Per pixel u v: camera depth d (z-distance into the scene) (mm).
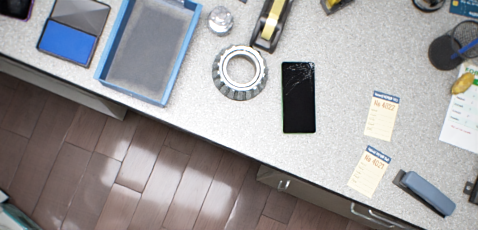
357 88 987
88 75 919
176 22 936
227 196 1873
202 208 1861
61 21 906
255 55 929
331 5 956
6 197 1659
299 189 1493
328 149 978
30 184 1781
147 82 927
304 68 964
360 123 987
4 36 901
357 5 989
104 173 1815
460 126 1013
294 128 958
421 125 1004
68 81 915
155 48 930
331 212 1925
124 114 1724
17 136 1776
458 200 1013
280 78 967
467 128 1016
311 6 976
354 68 987
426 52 1007
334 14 982
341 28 984
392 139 996
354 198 984
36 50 908
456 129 1012
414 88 1003
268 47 941
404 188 991
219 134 950
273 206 1896
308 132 962
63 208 1795
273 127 964
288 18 970
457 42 1009
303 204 1911
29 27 907
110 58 900
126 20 912
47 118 1790
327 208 1781
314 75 966
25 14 898
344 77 984
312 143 974
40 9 909
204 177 1862
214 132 949
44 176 1787
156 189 1839
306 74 964
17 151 1776
